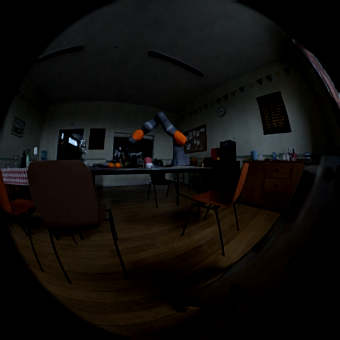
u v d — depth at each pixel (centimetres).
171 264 58.5
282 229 19.8
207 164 253.4
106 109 302.1
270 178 124.3
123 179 351.7
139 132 118.0
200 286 36.9
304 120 77.3
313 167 7.9
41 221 49.2
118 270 44.8
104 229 92.2
